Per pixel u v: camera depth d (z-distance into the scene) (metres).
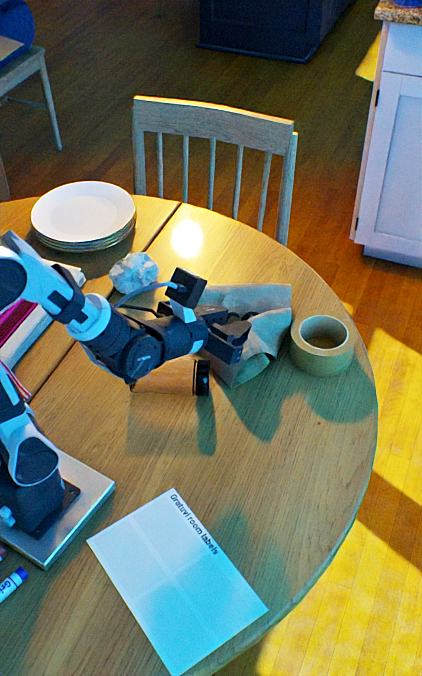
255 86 3.530
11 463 0.837
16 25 2.634
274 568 0.907
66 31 4.082
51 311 0.757
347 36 3.942
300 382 1.129
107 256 1.370
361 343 1.188
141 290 0.882
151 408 1.099
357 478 1.000
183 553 0.924
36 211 1.412
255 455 1.032
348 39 3.912
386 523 1.791
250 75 3.619
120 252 1.378
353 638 1.589
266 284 1.228
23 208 1.493
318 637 1.593
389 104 2.065
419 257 2.377
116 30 4.075
